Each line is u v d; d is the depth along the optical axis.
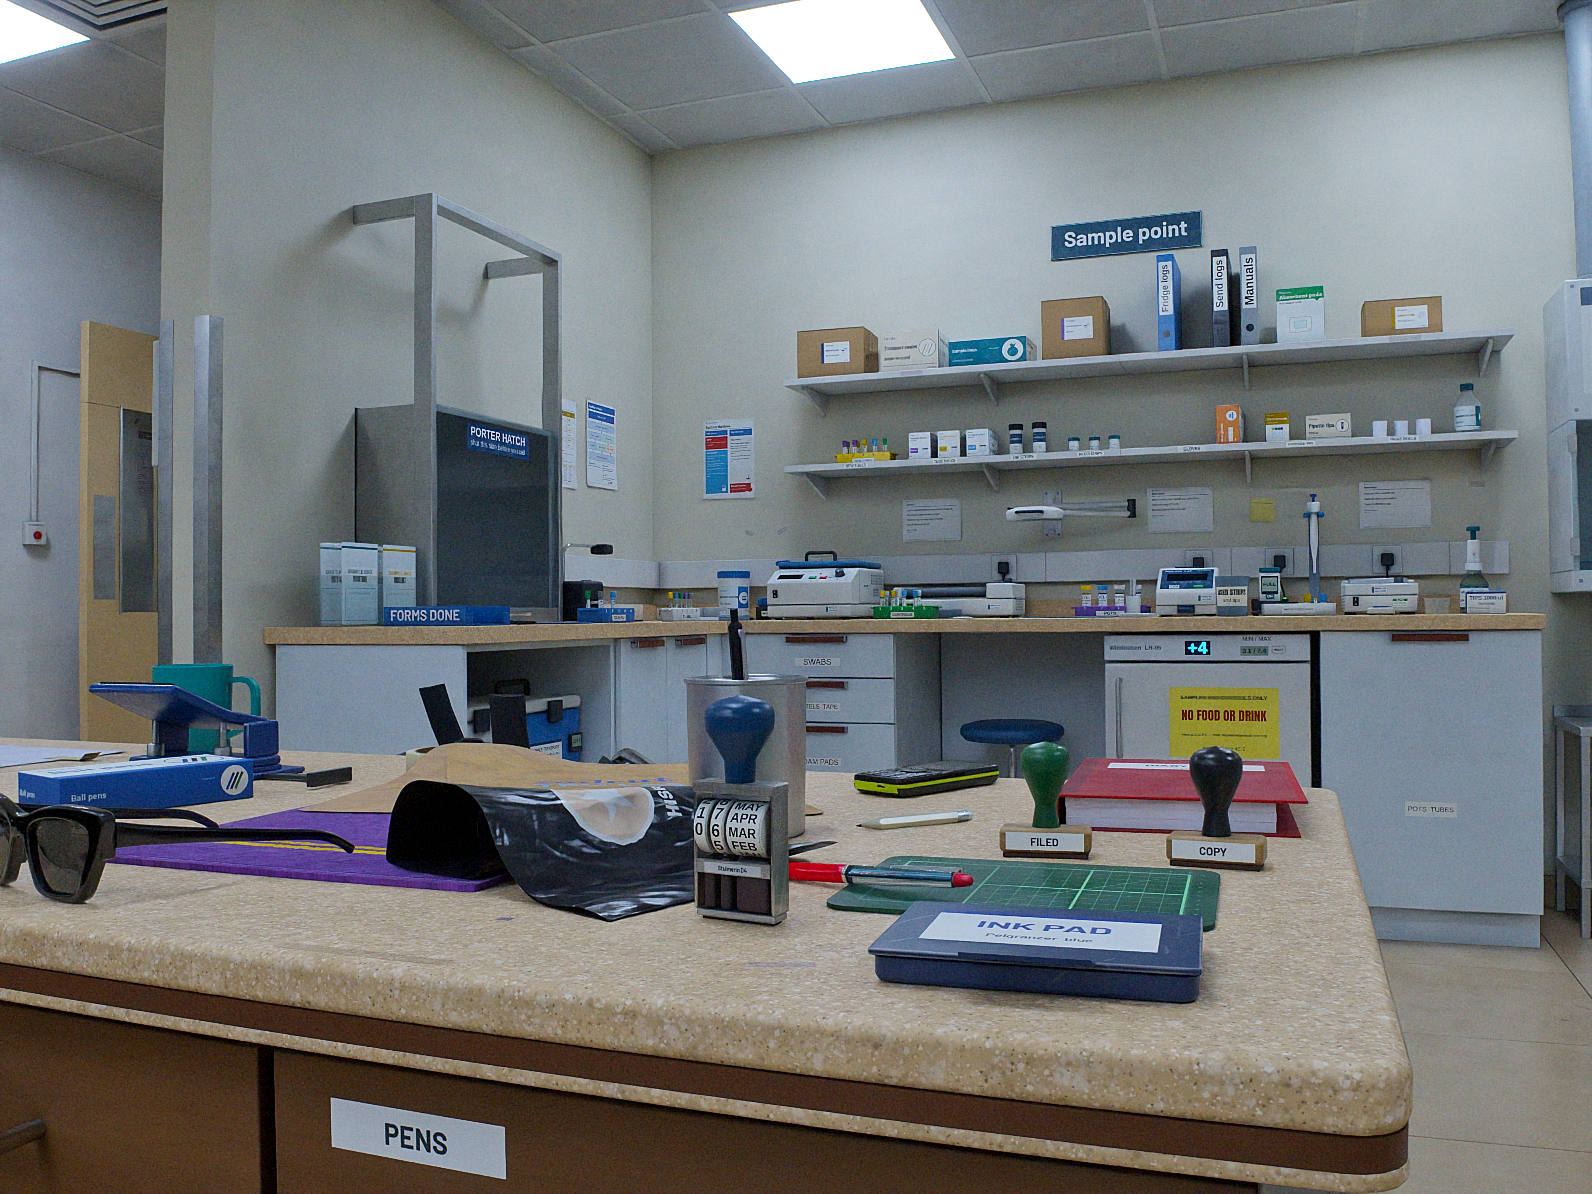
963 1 3.727
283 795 1.020
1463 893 3.411
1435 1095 2.378
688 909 0.618
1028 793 1.001
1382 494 4.032
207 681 1.304
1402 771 3.470
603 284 4.608
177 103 2.939
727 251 4.848
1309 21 3.841
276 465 3.088
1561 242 3.860
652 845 0.719
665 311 4.936
